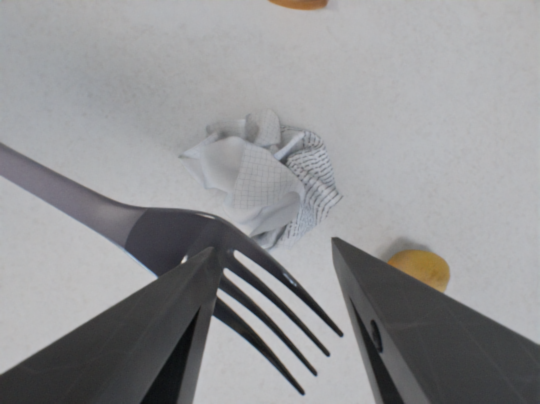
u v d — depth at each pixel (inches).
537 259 15.74
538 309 15.79
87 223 4.50
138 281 14.22
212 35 14.30
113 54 13.97
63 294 13.97
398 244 15.16
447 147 15.27
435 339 2.30
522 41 15.48
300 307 14.83
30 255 13.83
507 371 1.99
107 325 2.81
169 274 3.58
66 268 13.96
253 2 14.42
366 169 14.97
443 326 2.41
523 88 15.53
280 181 12.88
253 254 4.37
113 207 4.46
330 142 14.81
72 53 13.83
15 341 13.84
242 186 12.57
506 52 15.43
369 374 3.32
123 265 14.16
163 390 3.20
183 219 4.65
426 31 15.09
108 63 13.96
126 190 14.11
